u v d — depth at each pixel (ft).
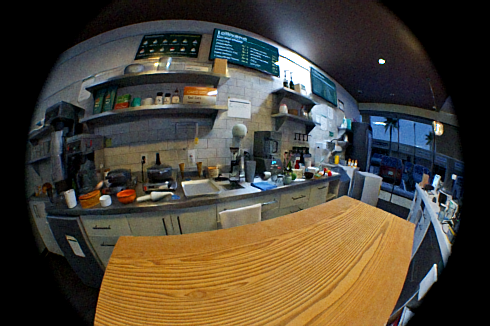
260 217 3.389
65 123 1.241
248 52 4.270
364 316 0.236
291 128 6.259
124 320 0.198
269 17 2.987
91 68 1.534
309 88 6.423
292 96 5.454
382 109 7.951
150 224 2.338
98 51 1.341
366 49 2.755
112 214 1.880
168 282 0.638
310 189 4.453
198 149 4.556
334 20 2.019
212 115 4.420
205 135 4.565
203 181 3.857
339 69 5.916
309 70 6.091
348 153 9.183
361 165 8.226
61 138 1.074
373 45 2.142
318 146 6.814
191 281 0.696
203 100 3.594
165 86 3.513
